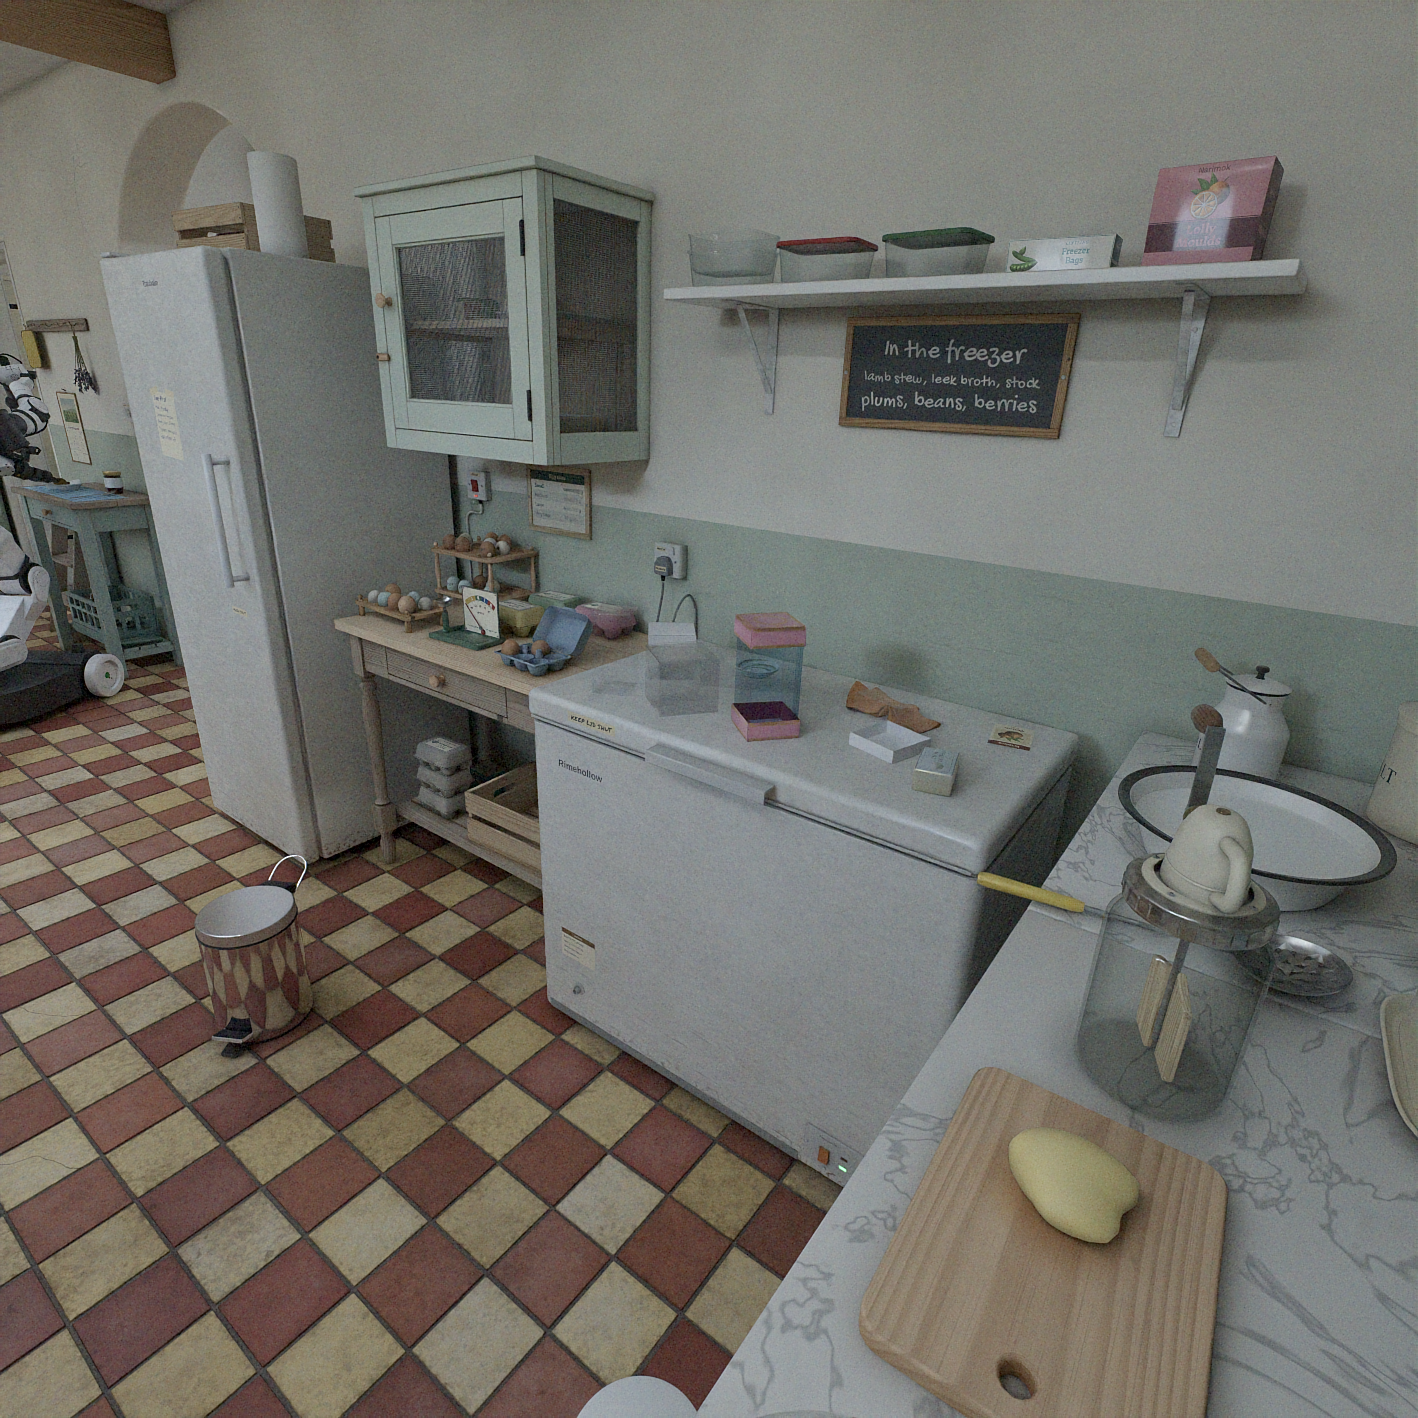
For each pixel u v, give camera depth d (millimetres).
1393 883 1098
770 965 1509
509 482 2473
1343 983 866
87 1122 1675
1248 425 1365
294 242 2090
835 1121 1519
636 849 1644
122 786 3026
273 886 1955
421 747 2490
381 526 2428
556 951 1914
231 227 2378
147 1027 1926
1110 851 1150
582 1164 1626
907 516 1759
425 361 2026
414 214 1891
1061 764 1488
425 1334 1329
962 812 1264
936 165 1538
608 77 1898
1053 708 1685
